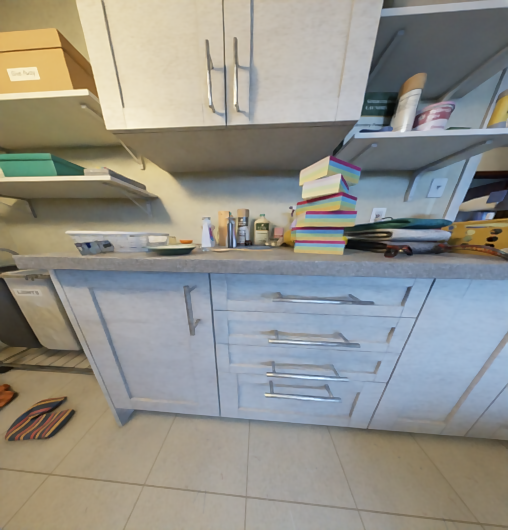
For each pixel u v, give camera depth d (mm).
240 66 390
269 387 433
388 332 347
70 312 379
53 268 295
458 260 273
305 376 345
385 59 463
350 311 327
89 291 355
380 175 703
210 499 390
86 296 360
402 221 370
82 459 458
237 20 364
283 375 347
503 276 244
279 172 726
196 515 367
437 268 247
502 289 291
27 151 767
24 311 645
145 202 811
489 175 1796
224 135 475
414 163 616
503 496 398
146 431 525
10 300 634
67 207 848
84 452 473
